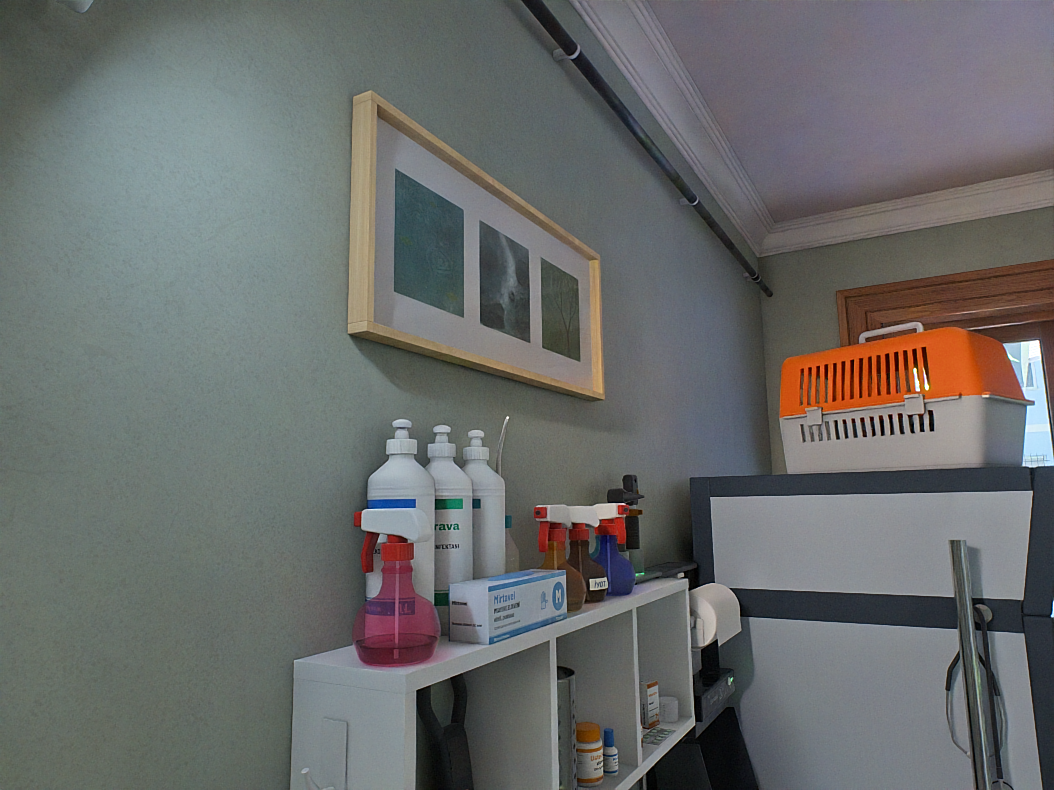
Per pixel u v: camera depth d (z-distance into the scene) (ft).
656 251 6.232
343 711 2.258
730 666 5.529
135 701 1.915
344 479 2.671
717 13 5.669
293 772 2.326
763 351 10.137
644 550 5.334
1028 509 4.741
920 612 4.956
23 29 1.818
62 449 1.810
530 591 2.877
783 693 5.323
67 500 1.810
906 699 4.940
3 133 1.756
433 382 3.213
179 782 2.003
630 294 5.561
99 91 1.978
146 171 2.080
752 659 5.458
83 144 1.926
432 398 3.196
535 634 2.865
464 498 2.881
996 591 4.769
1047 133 7.650
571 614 3.251
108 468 1.907
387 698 2.183
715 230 7.649
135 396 1.991
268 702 2.287
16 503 1.709
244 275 2.353
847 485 5.280
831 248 9.900
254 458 2.323
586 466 4.565
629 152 5.838
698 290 7.343
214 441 2.199
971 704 4.551
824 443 5.888
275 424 2.411
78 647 1.802
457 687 3.065
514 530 3.715
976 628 4.789
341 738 2.235
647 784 4.982
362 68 2.974
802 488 5.428
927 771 4.830
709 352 7.509
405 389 3.034
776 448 9.922
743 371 8.873
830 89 6.753
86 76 1.950
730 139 7.657
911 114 7.221
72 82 1.915
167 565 2.029
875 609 5.091
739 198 8.858
